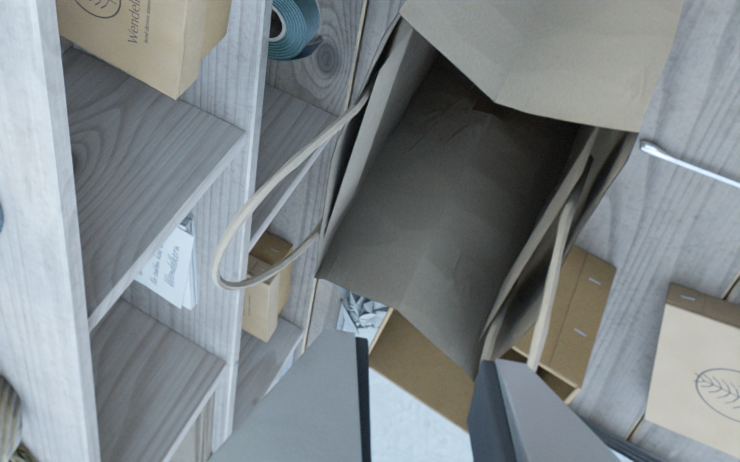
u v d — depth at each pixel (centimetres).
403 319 76.8
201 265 66.6
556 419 11.2
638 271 67.9
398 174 54.7
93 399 47.8
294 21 69.4
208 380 71.4
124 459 66.4
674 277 66.5
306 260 90.1
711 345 65.2
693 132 59.0
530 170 56.4
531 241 43.0
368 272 48.2
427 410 89.7
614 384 76.0
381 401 93.4
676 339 66.7
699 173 60.5
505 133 57.7
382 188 53.8
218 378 71.7
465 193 52.9
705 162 59.8
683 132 59.4
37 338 44.8
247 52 51.0
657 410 71.8
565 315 64.8
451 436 89.8
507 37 37.8
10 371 49.4
